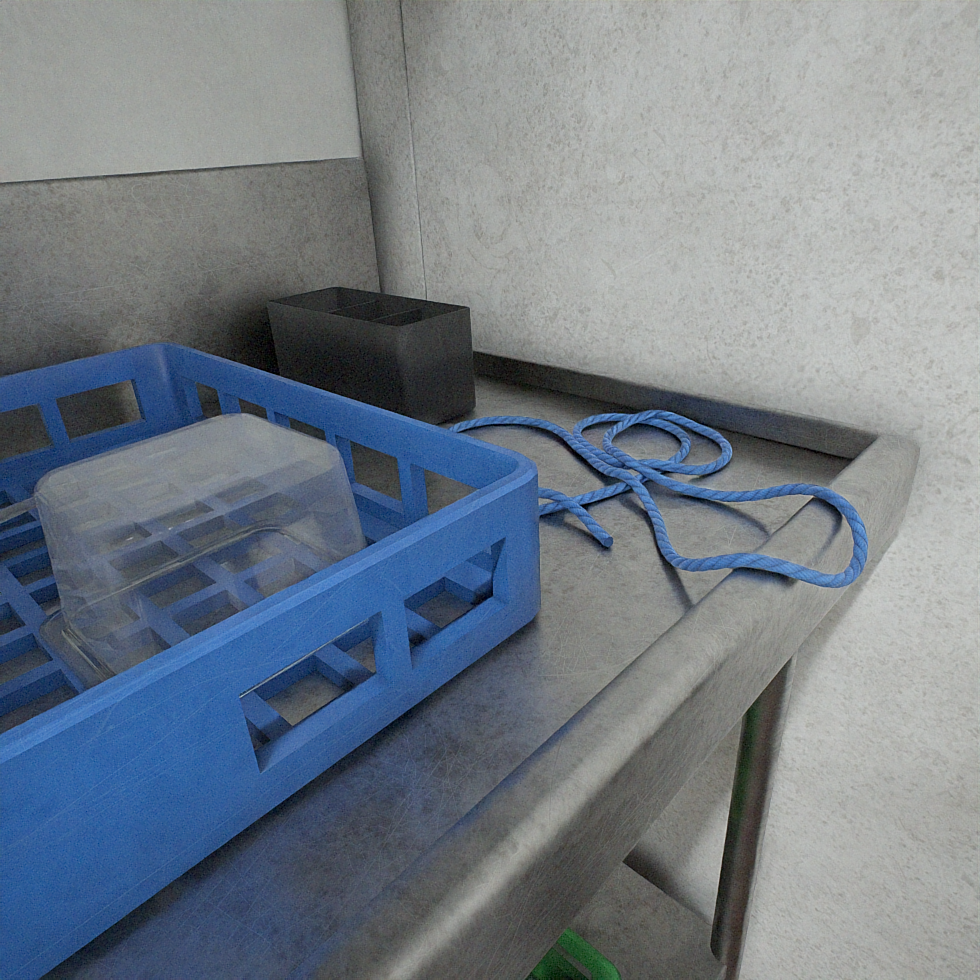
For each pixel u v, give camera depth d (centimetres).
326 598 29.8
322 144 89.5
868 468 52.2
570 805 27.8
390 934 23.3
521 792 28.1
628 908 92.7
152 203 73.7
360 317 81.1
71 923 25.3
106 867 25.7
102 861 25.5
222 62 78.3
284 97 84.4
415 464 46.8
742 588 39.6
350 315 80.0
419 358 68.6
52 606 47.0
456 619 41.5
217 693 27.1
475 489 59.3
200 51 76.4
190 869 29.1
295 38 83.4
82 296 71.3
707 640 35.8
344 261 92.3
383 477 62.4
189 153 78.4
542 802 27.6
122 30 70.7
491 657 40.0
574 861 28.8
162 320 77.6
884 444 55.8
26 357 69.3
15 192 65.0
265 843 30.0
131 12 70.9
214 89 78.5
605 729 30.8
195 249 78.1
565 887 28.9
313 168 85.6
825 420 60.9
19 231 66.1
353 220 91.6
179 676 25.7
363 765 33.5
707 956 86.8
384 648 33.6
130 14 70.9
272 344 88.0
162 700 25.5
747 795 73.2
